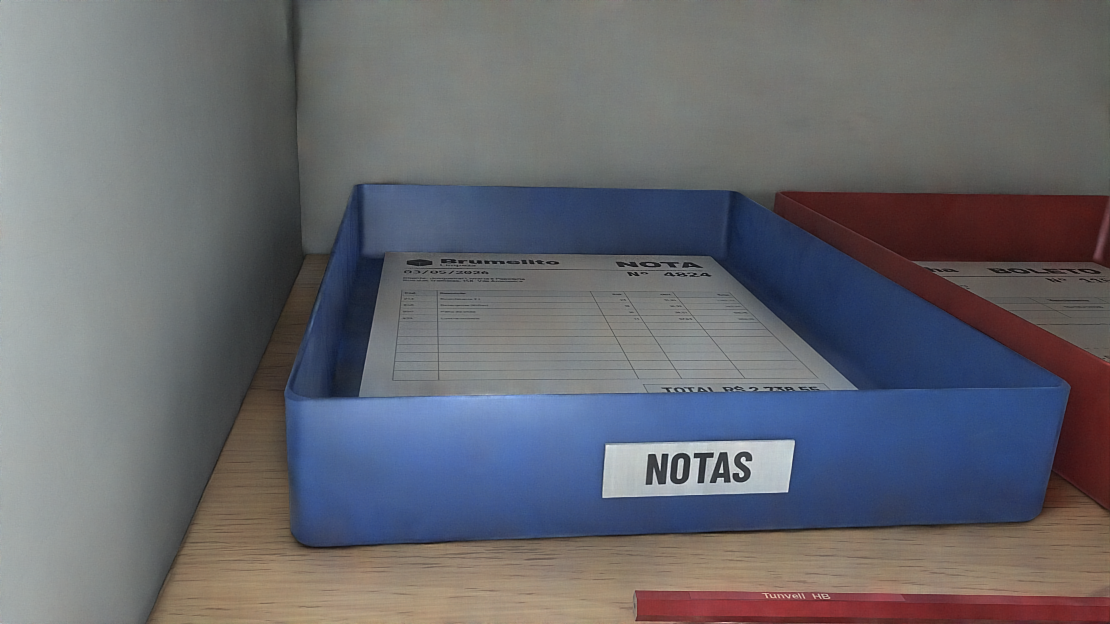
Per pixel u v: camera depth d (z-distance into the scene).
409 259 0.560
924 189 0.649
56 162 0.191
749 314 0.486
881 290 0.417
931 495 0.302
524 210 0.593
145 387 0.252
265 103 0.455
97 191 0.215
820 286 0.479
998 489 0.305
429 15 0.567
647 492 0.285
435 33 0.571
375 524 0.277
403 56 0.572
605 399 0.275
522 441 0.275
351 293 0.507
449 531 0.281
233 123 0.375
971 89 0.631
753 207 0.573
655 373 0.400
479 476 0.277
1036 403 0.296
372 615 0.250
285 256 0.523
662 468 0.283
